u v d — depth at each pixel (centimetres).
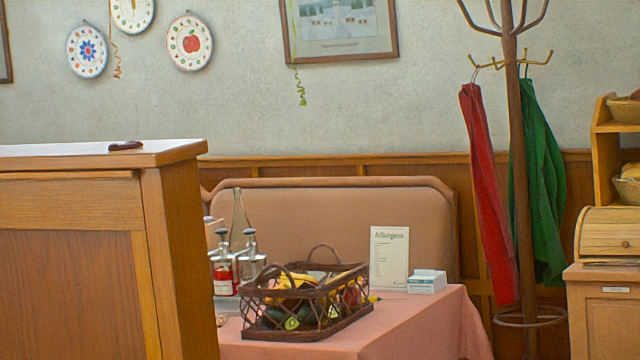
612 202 477.1
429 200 516.7
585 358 438.1
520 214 481.4
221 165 577.3
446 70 520.7
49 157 209.7
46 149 218.6
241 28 562.6
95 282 214.4
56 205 213.4
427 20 520.7
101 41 597.2
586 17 489.3
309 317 415.2
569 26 493.1
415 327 436.6
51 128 623.1
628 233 435.5
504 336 528.3
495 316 492.2
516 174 479.6
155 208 203.7
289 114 558.8
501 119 513.2
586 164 499.0
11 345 226.3
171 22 576.0
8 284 224.0
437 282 463.4
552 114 502.7
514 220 492.2
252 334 424.7
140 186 204.5
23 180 215.1
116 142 218.1
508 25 471.2
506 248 484.3
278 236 549.5
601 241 439.3
